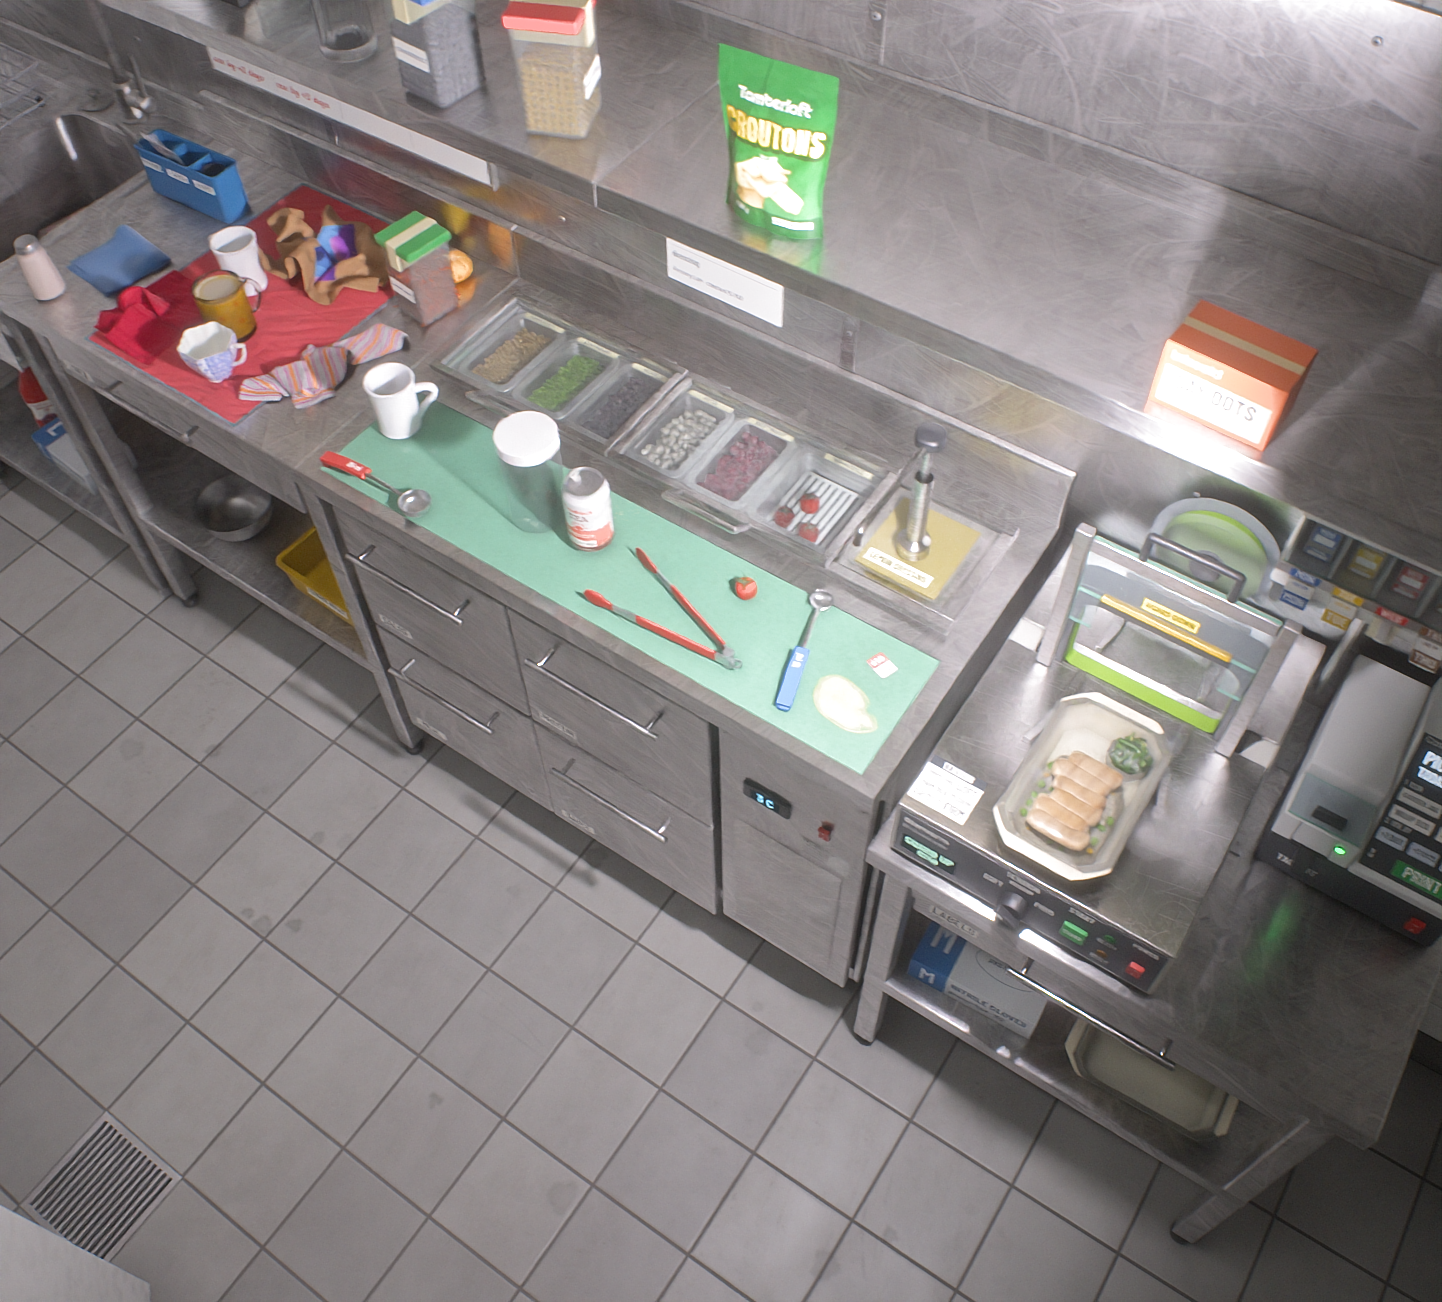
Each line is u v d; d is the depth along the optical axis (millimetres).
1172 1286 2116
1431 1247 2145
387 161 2260
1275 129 1338
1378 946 1649
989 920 1678
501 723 2291
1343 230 1369
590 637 1785
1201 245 1415
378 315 2186
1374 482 1206
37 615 2955
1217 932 1663
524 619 1938
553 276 2183
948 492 1941
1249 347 1206
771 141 1348
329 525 2143
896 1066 2340
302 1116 2286
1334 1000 1607
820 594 1818
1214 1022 1592
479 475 1965
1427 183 1285
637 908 2525
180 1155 2244
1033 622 1798
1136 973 1568
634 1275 2132
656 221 1470
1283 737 1695
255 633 2922
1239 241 1420
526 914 2518
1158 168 1433
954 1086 2318
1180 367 1223
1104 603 1627
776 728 1696
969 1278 2127
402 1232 2171
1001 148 1524
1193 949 1649
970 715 1707
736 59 1312
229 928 2500
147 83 2518
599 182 1486
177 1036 2372
